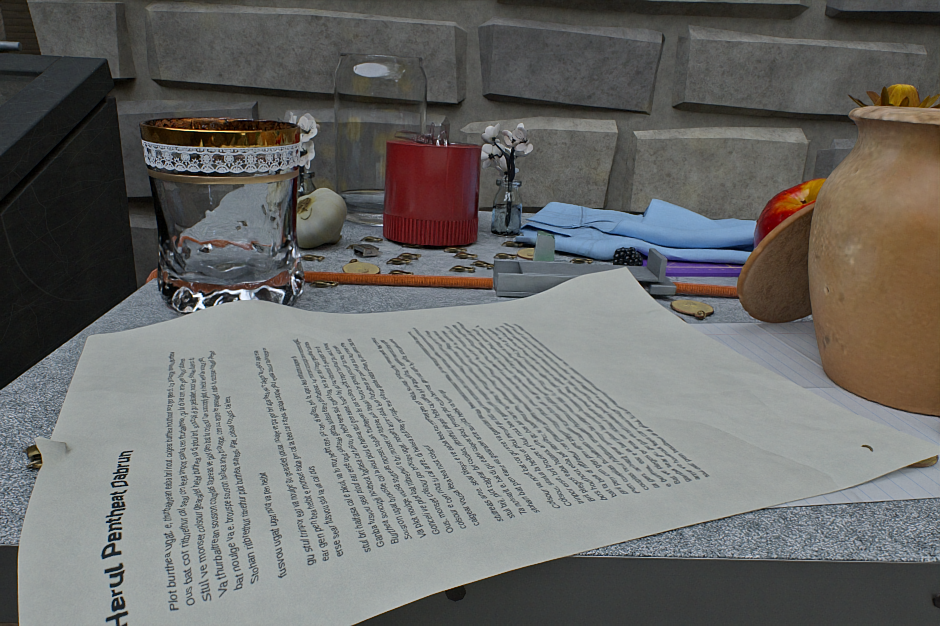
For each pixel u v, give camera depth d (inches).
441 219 20.19
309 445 9.71
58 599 7.24
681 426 10.75
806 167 36.02
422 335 13.87
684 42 33.40
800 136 34.96
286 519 8.09
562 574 7.97
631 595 8.10
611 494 8.91
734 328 15.20
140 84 33.68
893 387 11.50
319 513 8.24
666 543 8.12
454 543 7.89
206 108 33.56
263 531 7.87
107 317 14.09
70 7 31.81
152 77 33.49
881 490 9.35
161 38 32.47
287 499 8.48
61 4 31.77
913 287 10.58
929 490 9.41
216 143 12.51
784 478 9.47
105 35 32.18
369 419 10.50
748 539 8.26
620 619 8.21
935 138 10.26
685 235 20.17
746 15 33.38
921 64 34.00
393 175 20.31
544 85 33.73
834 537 8.38
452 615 8.12
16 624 8.01
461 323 14.61
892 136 10.81
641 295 16.16
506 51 32.93
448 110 34.53
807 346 14.37
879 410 11.67
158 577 7.41
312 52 32.87
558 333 14.32
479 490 8.86
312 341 13.29
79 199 23.88
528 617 8.16
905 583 8.17
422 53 32.96
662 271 16.60
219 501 8.36
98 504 8.17
